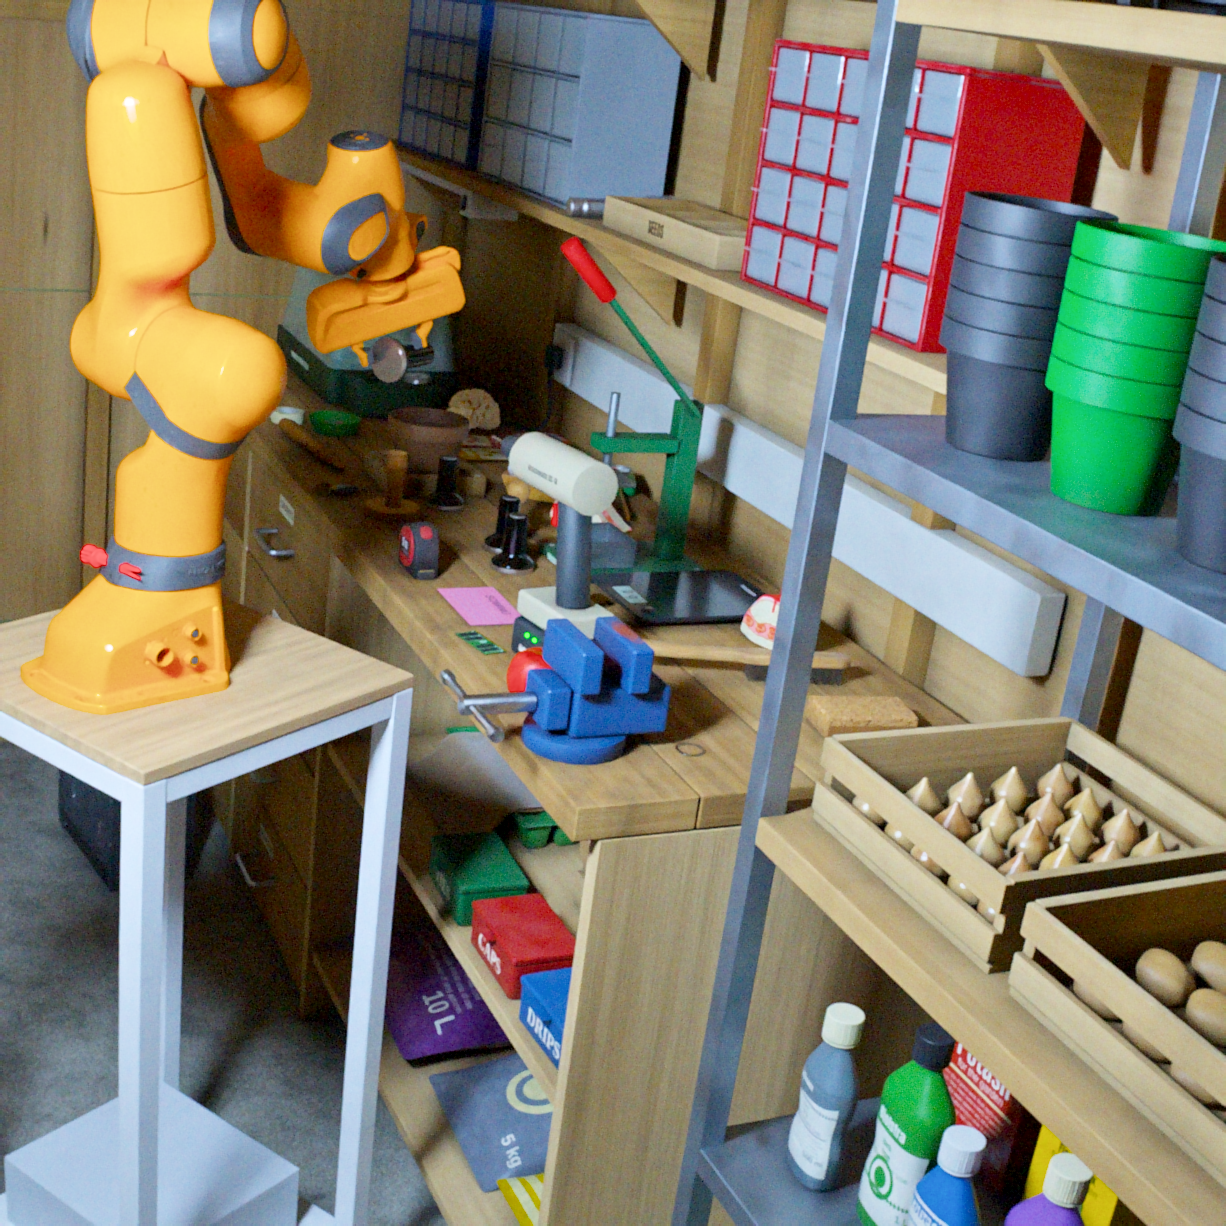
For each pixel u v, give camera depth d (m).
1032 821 1.573
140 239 1.566
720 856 1.752
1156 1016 1.216
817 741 1.879
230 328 1.624
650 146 2.601
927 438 1.483
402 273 2.120
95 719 1.647
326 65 3.353
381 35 3.376
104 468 3.425
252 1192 2.001
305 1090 2.600
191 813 3.110
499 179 2.829
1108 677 1.827
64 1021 2.680
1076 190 1.843
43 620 1.867
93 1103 2.495
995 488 1.344
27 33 3.098
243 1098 2.560
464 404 2.968
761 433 2.419
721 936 1.793
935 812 1.626
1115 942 1.395
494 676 1.942
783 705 1.599
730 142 2.457
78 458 3.434
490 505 2.575
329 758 2.617
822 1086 1.690
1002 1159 1.736
